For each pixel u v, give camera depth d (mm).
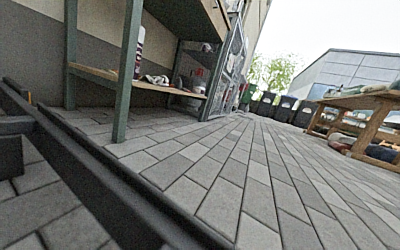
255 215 347
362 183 800
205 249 129
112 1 742
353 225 412
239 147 836
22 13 510
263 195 436
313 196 512
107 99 905
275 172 627
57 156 238
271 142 1207
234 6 3627
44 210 233
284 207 407
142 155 472
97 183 179
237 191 421
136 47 436
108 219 176
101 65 803
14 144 257
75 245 200
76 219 232
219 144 793
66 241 202
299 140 1771
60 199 258
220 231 282
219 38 997
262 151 884
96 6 691
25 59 553
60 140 230
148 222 139
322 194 545
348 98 1826
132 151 479
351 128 1963
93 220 238
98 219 189
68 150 213
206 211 320
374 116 1426
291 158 903
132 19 395
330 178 742
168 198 154
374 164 1454
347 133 4062
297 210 409
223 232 281
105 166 199
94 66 774
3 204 226
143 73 1087
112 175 186
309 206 447
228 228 292
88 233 218
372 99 1432
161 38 1124
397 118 3385
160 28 1081
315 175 726
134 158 444
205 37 1031
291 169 714
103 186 172
